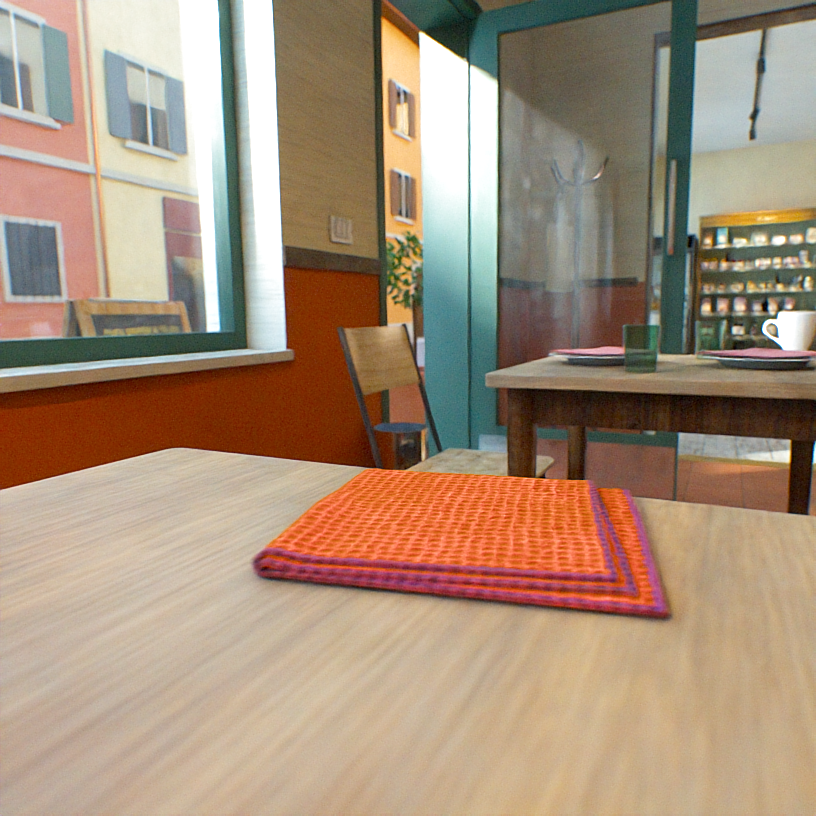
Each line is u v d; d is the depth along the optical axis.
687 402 1.191
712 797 0.160
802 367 1.340
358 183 2.148
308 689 0.209
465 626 0.250
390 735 0.185
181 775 0.170
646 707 0.197
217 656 0.230
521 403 1.322
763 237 8.842
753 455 3.821
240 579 0.298
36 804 0.161
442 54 3.123
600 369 1.366
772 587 0.280
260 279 1.847
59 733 0.188
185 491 0.452
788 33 5.347
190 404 1.522
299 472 0.502
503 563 0.289
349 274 2.126
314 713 0.196
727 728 0.186
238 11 1.758
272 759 0.176
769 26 3.370
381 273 2.304
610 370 1.339
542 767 0.171
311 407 1.969
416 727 0.189
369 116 2.190
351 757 0.176
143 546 0.343
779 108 7.343
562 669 0.218
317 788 0.165
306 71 1.861
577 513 0.359
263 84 1.753
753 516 0.377
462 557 0.297
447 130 3.163
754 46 5.604
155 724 0.192
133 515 0.398
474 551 0.304
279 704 0.201
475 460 1.799
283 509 0.406
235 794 0.163
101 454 1.310
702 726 0.187
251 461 0.543
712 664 0.220
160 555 0.330
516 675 0.215
